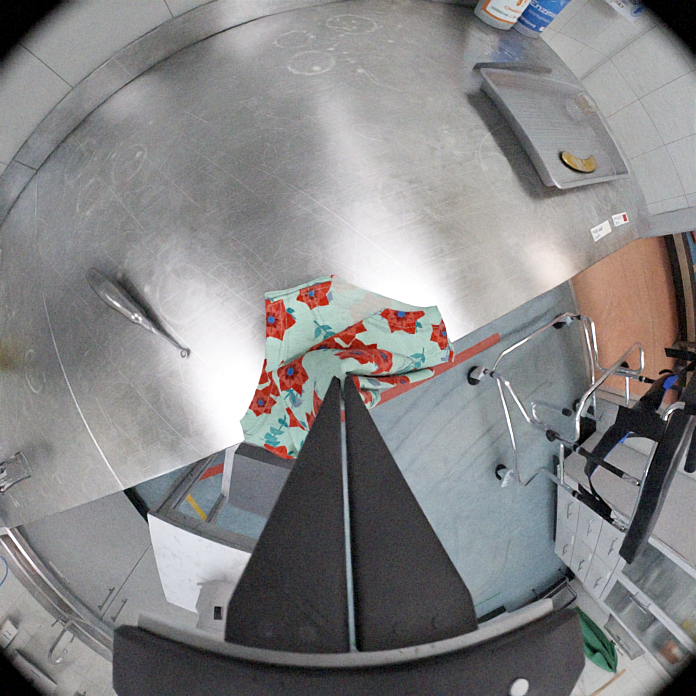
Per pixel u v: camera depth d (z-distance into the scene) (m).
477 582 1.543
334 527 0.071
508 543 1.487
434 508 1.345
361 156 0.235
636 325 1.336
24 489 0.246
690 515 0.343
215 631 0.311
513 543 1.496
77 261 0.216
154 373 0.250
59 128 0.139
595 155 0.248
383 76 0.216
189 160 0.217
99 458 0.256
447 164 0.243
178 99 0.195
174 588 0.453
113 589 0.582
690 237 0.840
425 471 1.297
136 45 0.108
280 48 0.194
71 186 0.193
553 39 0.218
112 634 0.383
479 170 0.246
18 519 0.253
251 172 0.228
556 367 1.288
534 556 1.580
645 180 0.427
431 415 1.251
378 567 0.060
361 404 0.123
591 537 0.944
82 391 0.242
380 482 0.086
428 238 0.254
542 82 0.201
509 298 0.271
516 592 1.680
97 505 0.835
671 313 1.398
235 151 0.222
